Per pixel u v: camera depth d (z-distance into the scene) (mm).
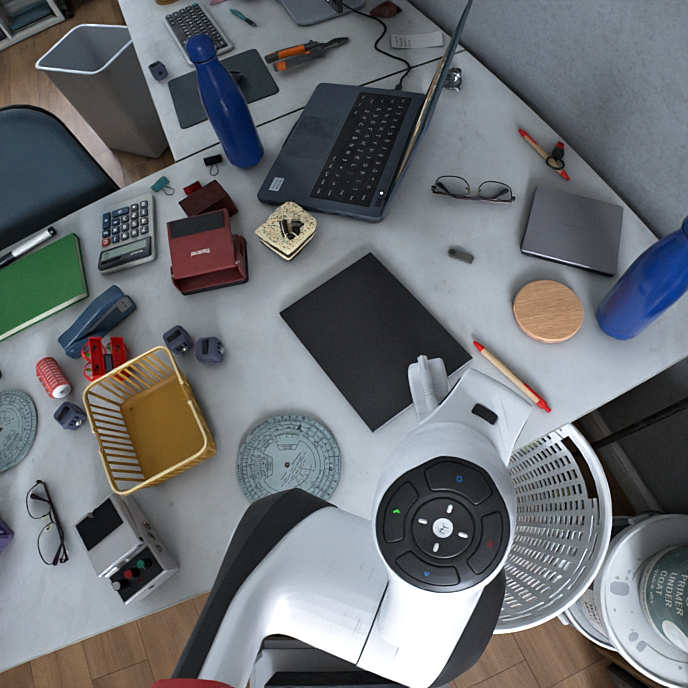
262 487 596
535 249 676
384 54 931
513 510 233
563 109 768
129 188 864
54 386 669
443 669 248
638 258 499
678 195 622
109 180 944
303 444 612
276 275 733
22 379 721
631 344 611
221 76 657
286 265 738
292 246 702
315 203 762
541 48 736
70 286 763
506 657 1054
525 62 795
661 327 615
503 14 776
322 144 817
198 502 604
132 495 619
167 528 594
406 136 800
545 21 691
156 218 820
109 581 573
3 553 605
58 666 1168
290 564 276
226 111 702
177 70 1011
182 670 215
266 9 1074
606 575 723
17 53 2608
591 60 648
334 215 766
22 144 777
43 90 2352
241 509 594
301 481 594
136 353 710
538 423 588
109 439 657
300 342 680
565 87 734
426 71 891
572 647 1040
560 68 720
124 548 535
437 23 996
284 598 270
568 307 635
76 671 1157
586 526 737
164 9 1155
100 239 803
